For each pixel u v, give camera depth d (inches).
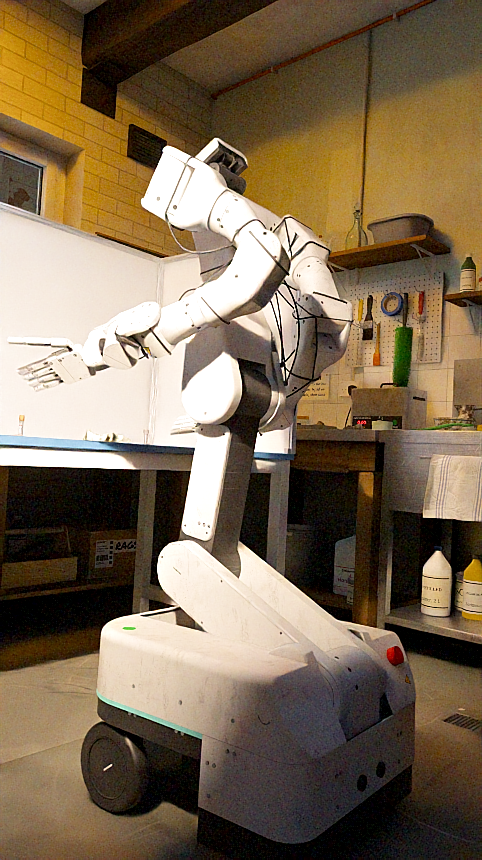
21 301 96.56
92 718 77.79
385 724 56.03
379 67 139.08
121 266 110.27
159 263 116.18
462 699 90.84
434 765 70.20
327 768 48.73
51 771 64.51
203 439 63.64
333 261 134.93
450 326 124.80
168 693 53.52
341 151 143.94
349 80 143.84
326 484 140.73
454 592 121.04
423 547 122.04
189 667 52.48
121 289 110.32
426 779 66.94
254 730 48.45
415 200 131.53
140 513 112.62
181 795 61.26
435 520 121.21
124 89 151.57
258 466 91.18
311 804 47.21
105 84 147.25
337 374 140.66
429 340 126.53
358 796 52.36
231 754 49.48
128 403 111.72
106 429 108.34
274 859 46.86
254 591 64.54
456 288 124.71
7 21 131.02
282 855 46.72
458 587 109.43
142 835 54.52
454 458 94.45
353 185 141.34
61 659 98.99
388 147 136.36
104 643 58.73
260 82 160.92
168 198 57.30
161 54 138.30
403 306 128.76
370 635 61.64
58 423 101.49
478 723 83.03
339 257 132.10
